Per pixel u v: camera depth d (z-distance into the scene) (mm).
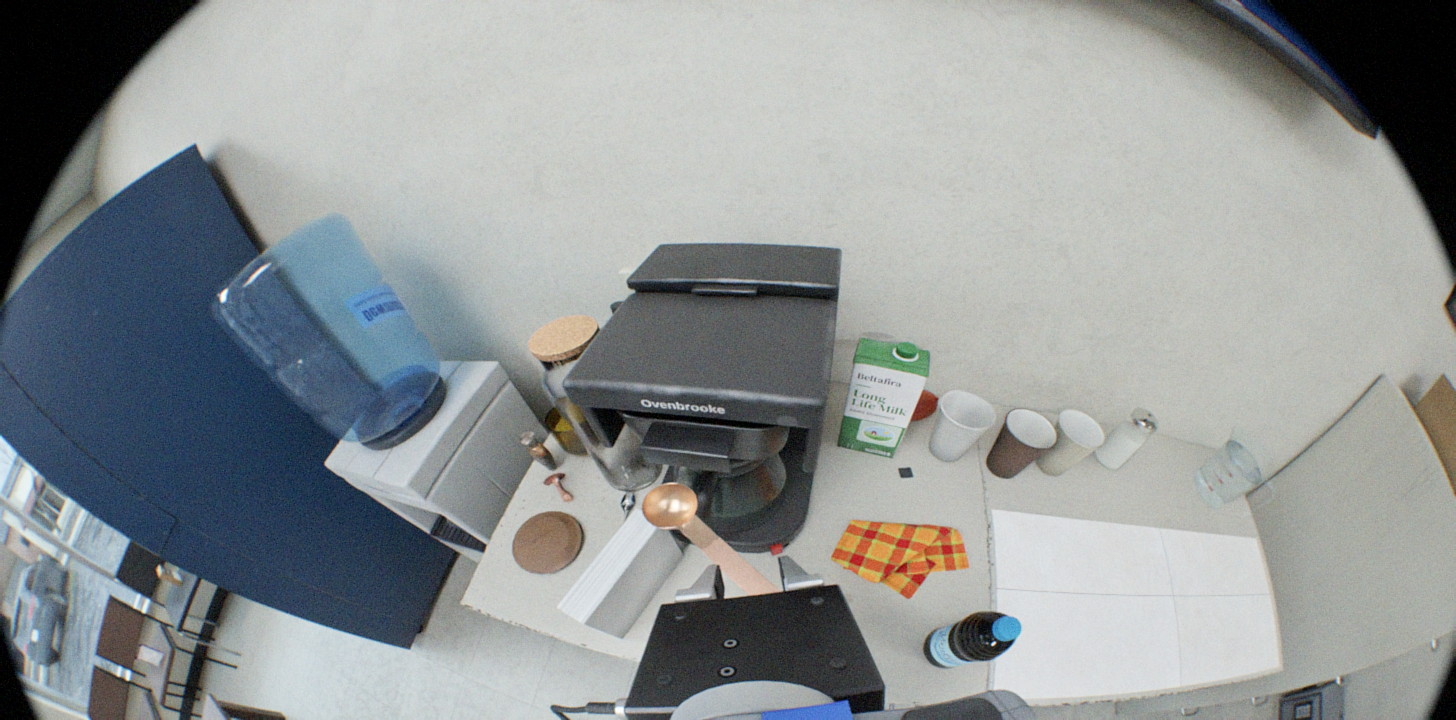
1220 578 399
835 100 314
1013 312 506
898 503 565
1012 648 419
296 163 360
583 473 639
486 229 540
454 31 219
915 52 236
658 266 378
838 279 340
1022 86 229
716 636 183
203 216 311
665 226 513
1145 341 453
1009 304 496
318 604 850
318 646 1247
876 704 133
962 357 608
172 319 343
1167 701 702
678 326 333
